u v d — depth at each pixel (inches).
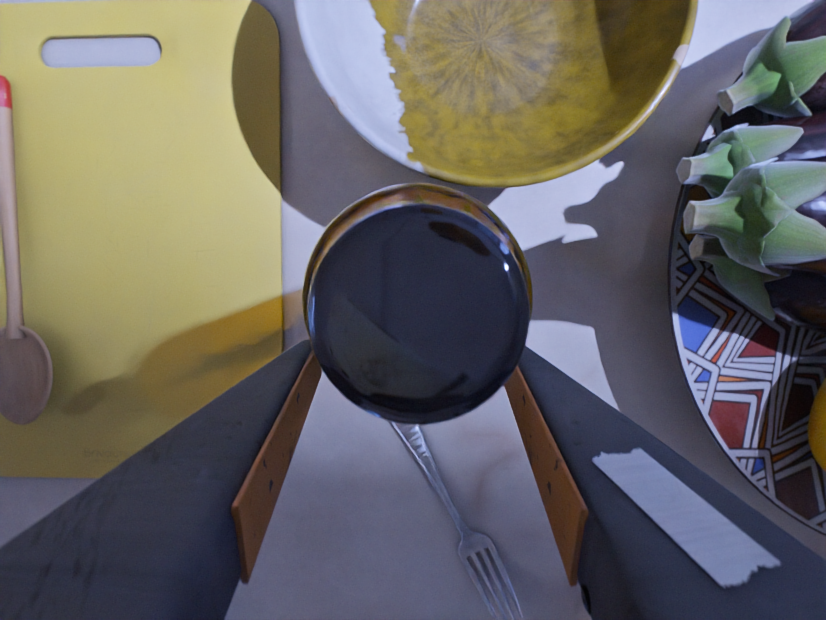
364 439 14.31
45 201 13.79
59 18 13.51
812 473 12.78
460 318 2.80
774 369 13.03
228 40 13.53
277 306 13.93
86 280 13.91
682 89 13.73
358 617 14.61
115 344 14.01
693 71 13.71
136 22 13.51
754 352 12.90
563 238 13.98
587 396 4.54
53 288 13.93
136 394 14.09
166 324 13.97
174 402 14.09
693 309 12.35
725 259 11.07
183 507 3.04
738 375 12.68
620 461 3.54
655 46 10.92
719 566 2.61
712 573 2.57
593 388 14.21
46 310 13.96
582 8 12.36
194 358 14.02
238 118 13.65
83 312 13.96
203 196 13.77
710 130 11.91
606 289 14.05
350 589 14.57
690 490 3.23
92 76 13.60
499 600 14.57
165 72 13.59
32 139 13.70
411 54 12.83
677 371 14.17
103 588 2.45
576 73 12.42
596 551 2.95
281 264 13.92
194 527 2.89
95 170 13.74
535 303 14.08
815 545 14.45
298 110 13.81
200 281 13.90
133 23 13.51
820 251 8.57
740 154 10.66
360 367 2.82
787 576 2.56
